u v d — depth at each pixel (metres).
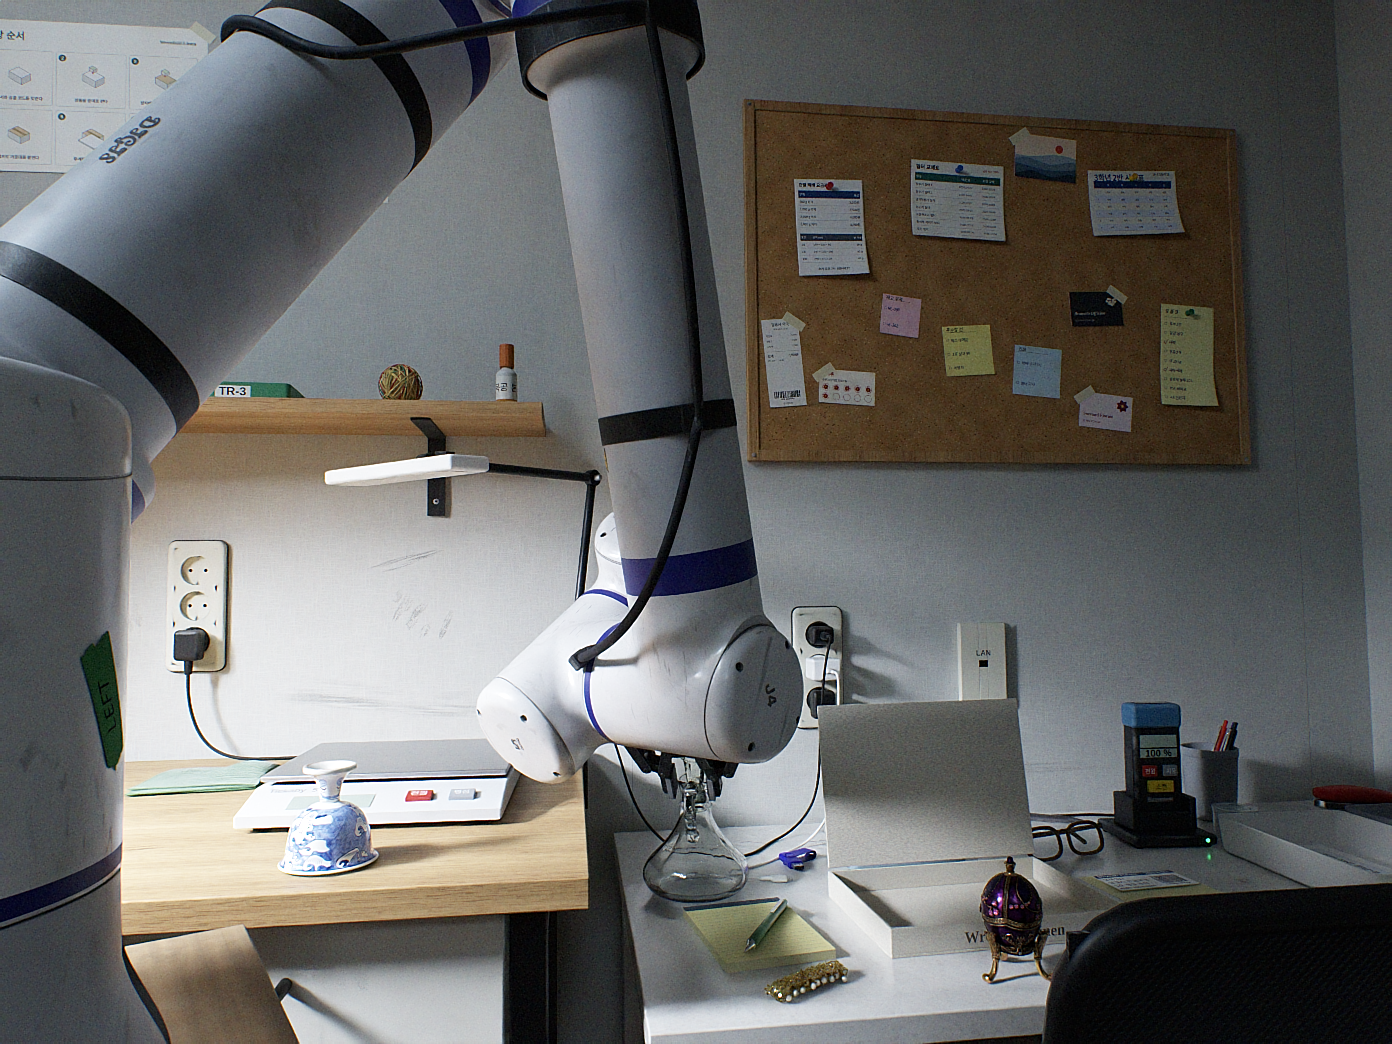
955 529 1.399
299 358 1.284
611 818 1.304
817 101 1.410
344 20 0.592
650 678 0.664
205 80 0.549
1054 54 1.469
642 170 0.611
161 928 0.668
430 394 1.305
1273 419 1.483
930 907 0.971
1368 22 1.477
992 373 1.408
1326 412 1.497
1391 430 1.438
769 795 1.336
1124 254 1.453
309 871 0.716
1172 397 1.445
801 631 1.347
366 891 0.688
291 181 0.554
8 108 1.252
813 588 1.364
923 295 1.403
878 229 1.400
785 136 1.388
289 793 0.888
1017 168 1.436
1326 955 0.515
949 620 1.389
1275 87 1.520
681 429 0.625
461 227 1.325
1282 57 1.525
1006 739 1.089
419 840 0.817
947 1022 0.742
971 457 1.395
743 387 1.368
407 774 0.918
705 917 0.932
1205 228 1.475
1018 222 1.431
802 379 1.369
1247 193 1.501
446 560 1.295
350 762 0.769
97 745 0.322
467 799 0.880
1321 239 1.514
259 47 0.566
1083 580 1.422
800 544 1.365
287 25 0.579
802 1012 0.743
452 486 1.302
